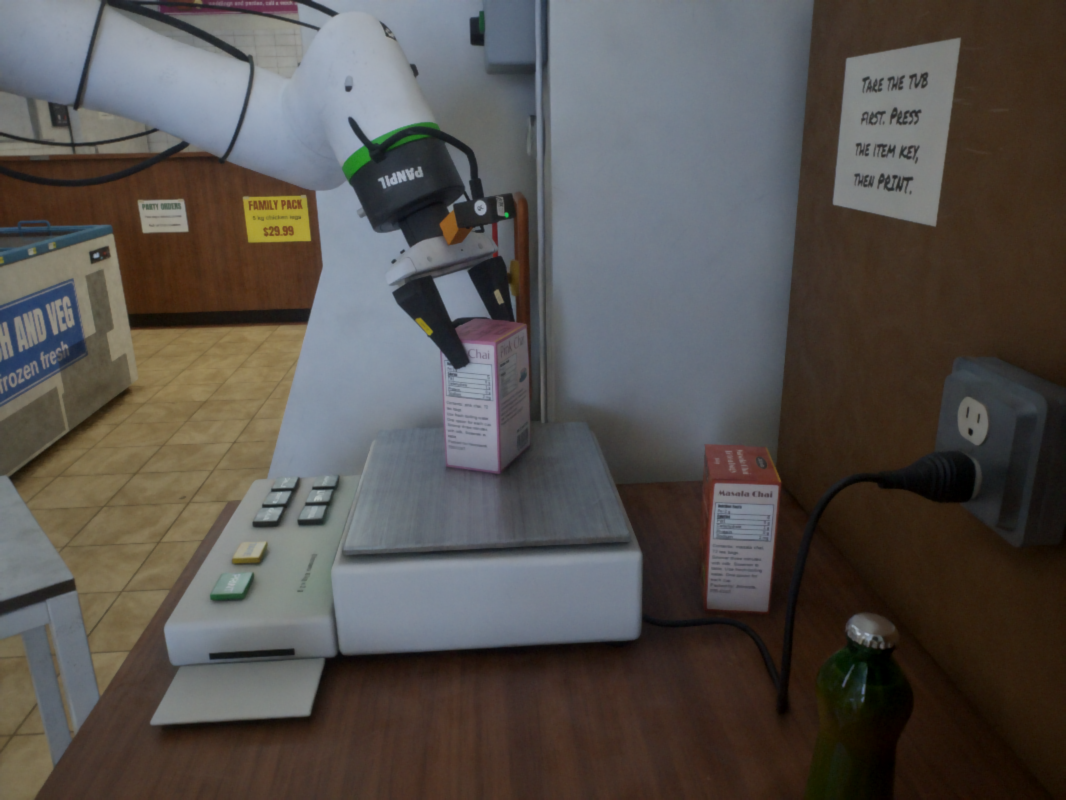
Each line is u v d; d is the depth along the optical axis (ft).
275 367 15.541
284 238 18.492
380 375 4.207
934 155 2.170
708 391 3.473
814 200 2.956
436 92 3.804
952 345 2.124
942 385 2.178
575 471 2.673
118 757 1.981
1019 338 1.859
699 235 3.265
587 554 2.248
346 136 2.521
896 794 1.827
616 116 3.105
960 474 1.806
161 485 10.447
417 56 3.751
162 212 18.151
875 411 2.556
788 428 3.294
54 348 11.572
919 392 2.294
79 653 2.750
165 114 2.667
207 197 18.121
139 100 2.616
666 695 2.157
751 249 3.296
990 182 1.942
